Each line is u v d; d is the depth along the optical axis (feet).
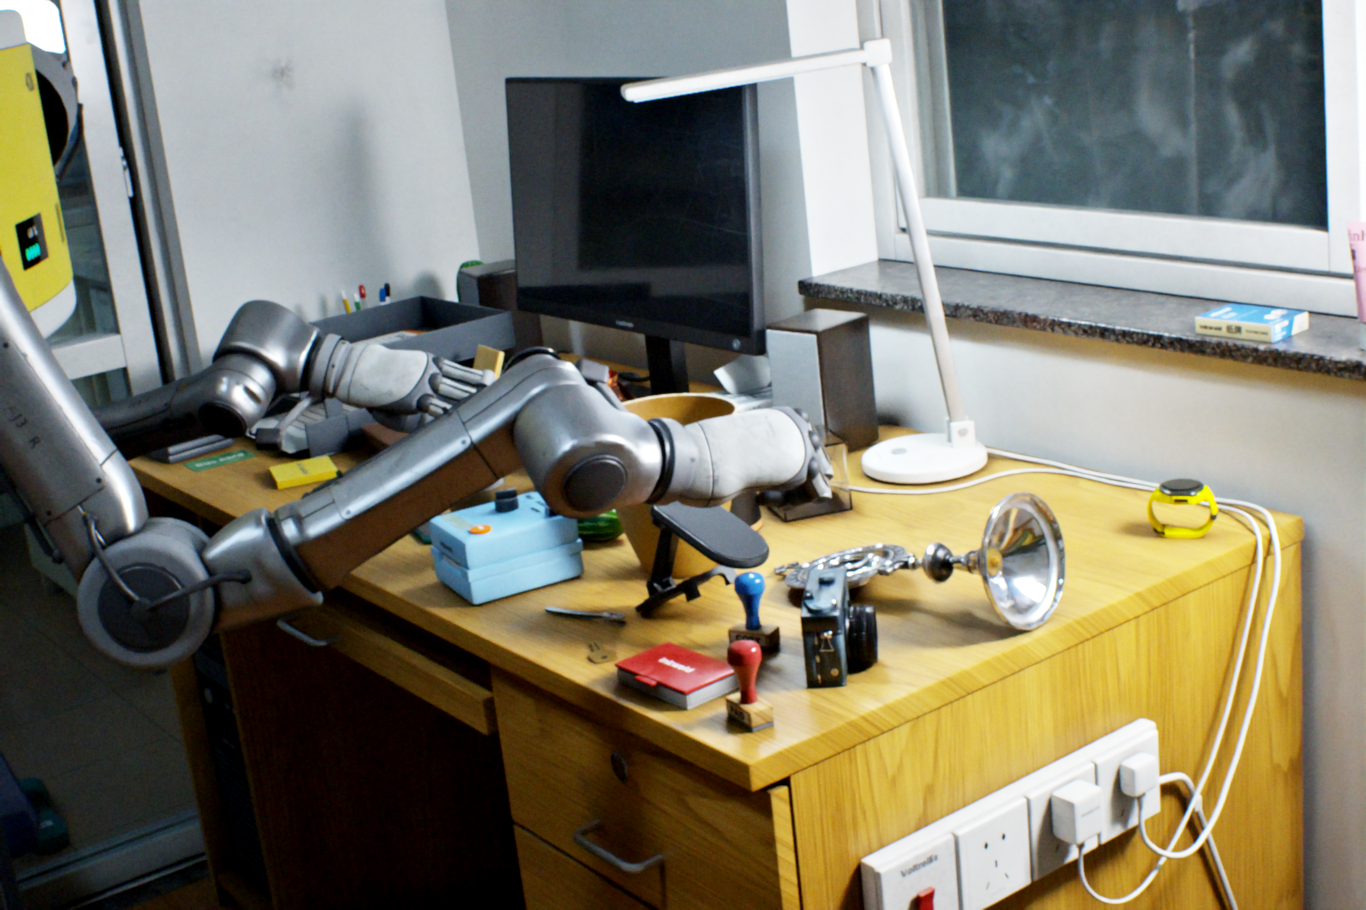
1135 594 5.405
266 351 5.879
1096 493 6.303
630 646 5.445
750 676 4.788
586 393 4.441
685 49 7.988
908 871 4.887
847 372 6.985
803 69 6.308
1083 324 6.367
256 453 8.075
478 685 6.017
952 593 5.563
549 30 8.822
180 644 4.413
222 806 9.114
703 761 4.776
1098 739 5.417
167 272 9.100
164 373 9.332
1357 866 6.072
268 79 9.056
